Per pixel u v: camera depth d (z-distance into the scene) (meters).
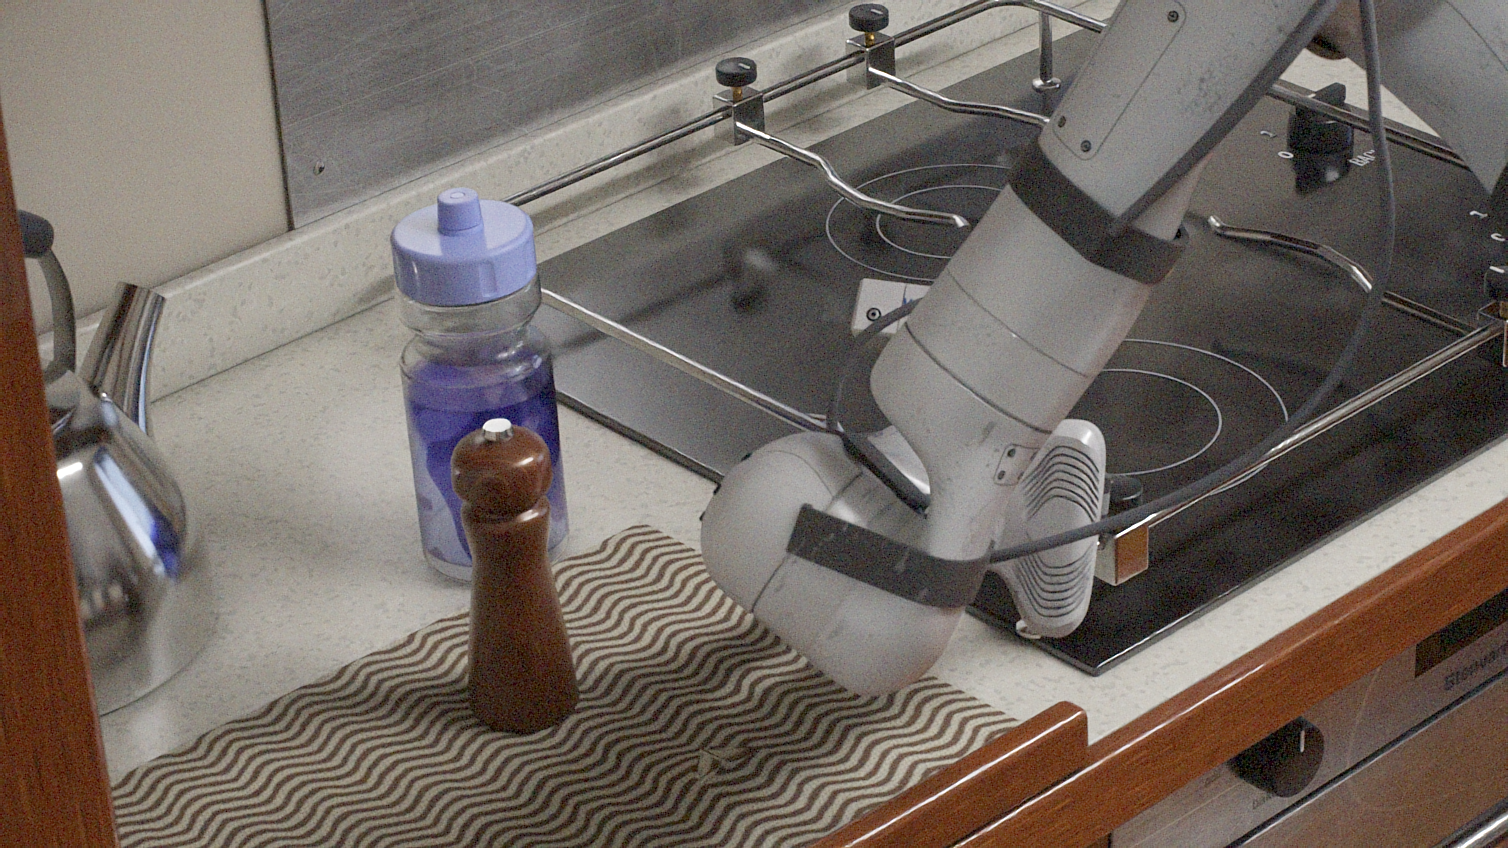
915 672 1.462
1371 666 1.859
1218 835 1.895
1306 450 1.961
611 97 2.247
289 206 2.116
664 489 1.970
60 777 1.102
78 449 1.796
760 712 1.785
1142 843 1.852
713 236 2.206
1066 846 1.737
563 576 1.899
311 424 2.048
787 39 2.314
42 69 1.971
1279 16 1.370
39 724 1.090
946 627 1.458
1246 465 1.459
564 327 2.118
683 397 2.042
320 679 1.826
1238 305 2.102
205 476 2.005
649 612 1.866
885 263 2.166
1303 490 1.926
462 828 1.714
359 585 1.902
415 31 2.129
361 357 2.112
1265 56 1.376
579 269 2.178
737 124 2.224
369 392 2.076
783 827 1.703
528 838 1.706
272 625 1.874
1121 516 1.479
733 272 2.165
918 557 1.435
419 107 2.150
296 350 2.123
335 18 2.087
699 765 1.741
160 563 1.814
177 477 1.863
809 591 1.449
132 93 2.016
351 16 2.094
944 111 2.339
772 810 1.714
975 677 1.804
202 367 2.092
